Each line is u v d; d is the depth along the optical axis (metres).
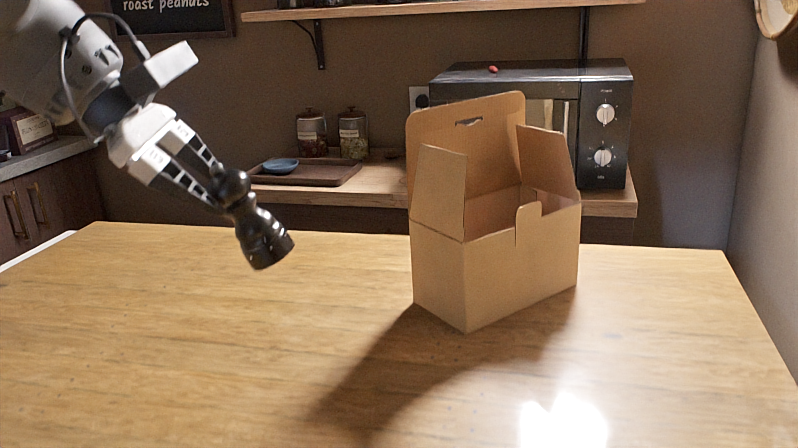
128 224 1.363
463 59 1.808
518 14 1.722
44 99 0.559
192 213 2.280
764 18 1.360
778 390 0.710
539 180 0.980
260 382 0.784
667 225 1.825
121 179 2.311
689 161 1.742
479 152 0.944
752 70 1.617
